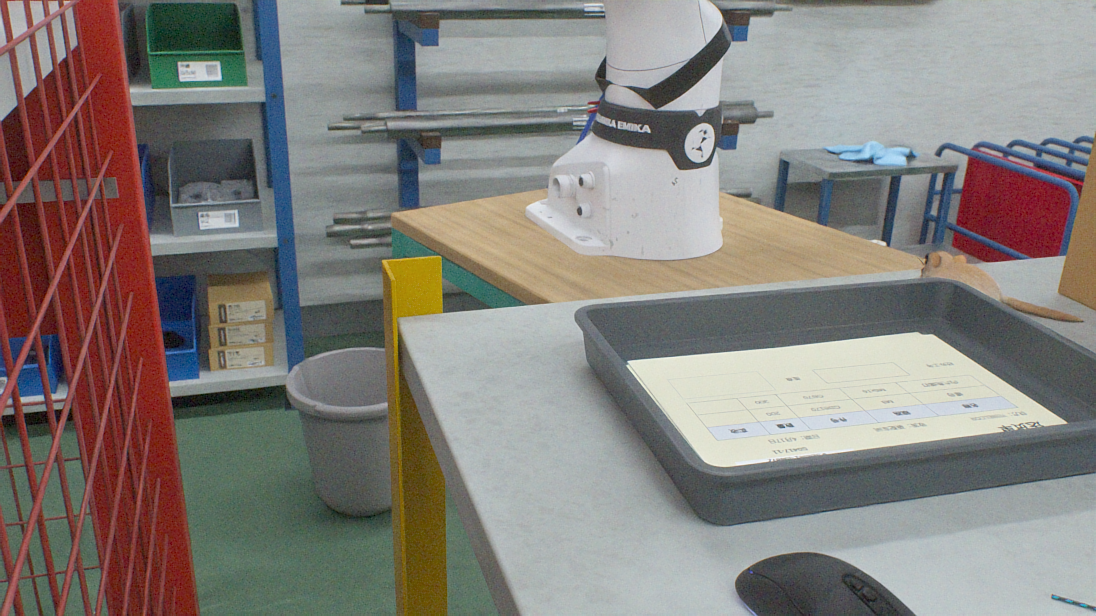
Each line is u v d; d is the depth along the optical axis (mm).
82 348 472
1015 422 529
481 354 608
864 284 640
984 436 454
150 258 687
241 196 2418
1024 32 3226
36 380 2274
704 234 951
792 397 550
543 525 440
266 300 2409
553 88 2821
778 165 3136
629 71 899
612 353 530
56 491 2097
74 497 2078
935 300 654
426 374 580
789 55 3004
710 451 493
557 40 2773
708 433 510
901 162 2922
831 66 3061
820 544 432
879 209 3315
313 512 2047
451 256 966
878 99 3155
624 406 526
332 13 2569
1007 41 3219
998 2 3154
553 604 390
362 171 2746
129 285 674
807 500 444
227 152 2549
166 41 2401
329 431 1895
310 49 2586
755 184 3136
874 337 635
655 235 934
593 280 883
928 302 653
